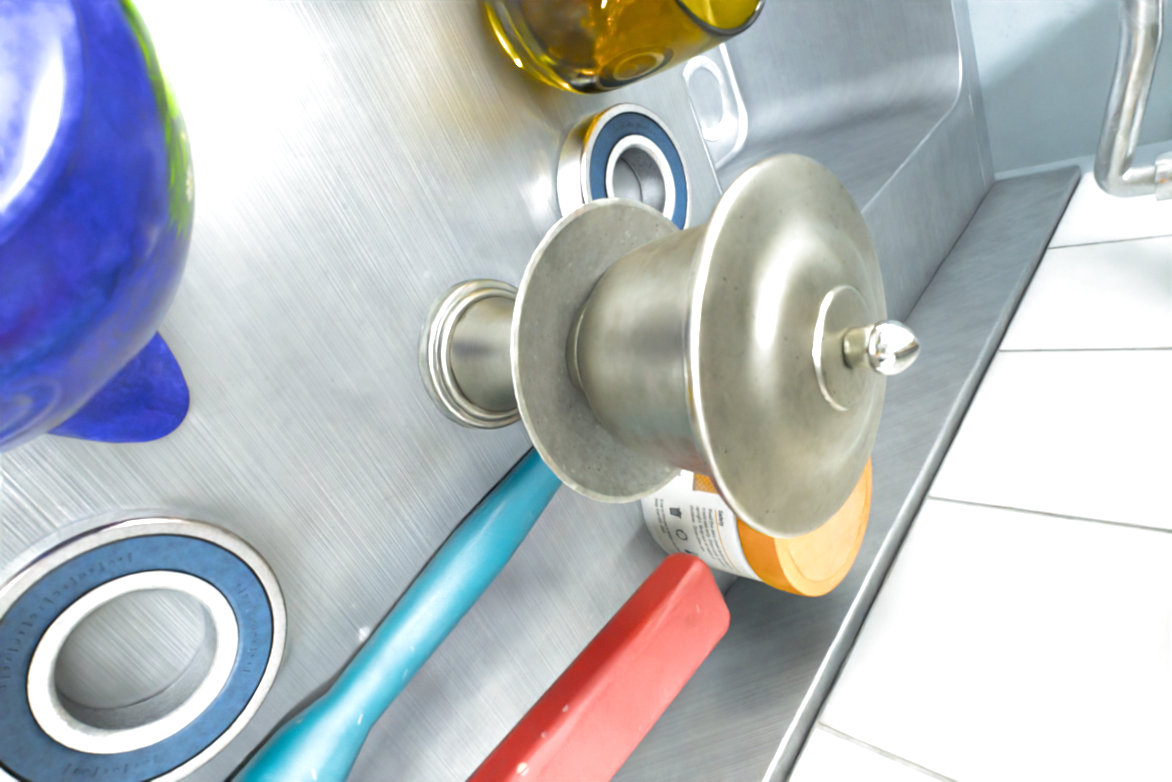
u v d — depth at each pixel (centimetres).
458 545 23.3
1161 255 47.1
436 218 24.0
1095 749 24.4
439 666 24.6
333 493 21.7
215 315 19.2
